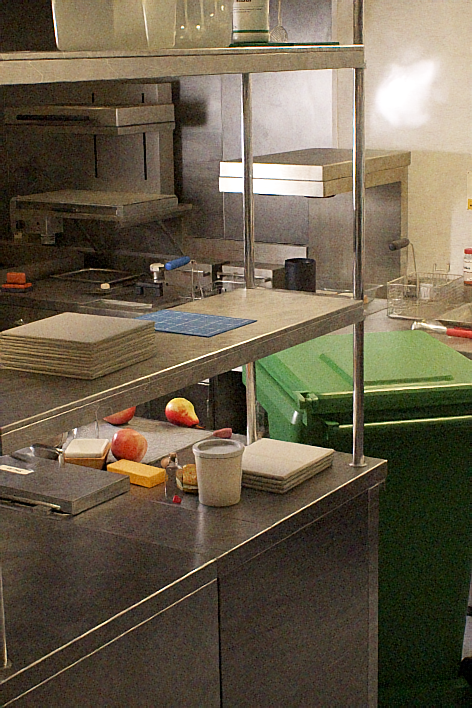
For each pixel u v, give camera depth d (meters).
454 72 4.859
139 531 2.637
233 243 5.357
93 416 2.166
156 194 5.530
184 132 5.579
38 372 2.307
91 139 5.670
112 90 5.554
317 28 5.132
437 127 4.940
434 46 4.882
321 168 4.350
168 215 5.510
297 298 2.949
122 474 2.883
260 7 2.759
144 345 2.391
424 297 4.827
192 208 5.635
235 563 2.549
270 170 4.461
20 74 1.935
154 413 4.870
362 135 2.845
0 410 2.077
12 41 6.005
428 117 4.952
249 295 2.995
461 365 3.521
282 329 2.639
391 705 3.536
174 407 3.333
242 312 2.805
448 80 4.878
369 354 3.613
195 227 5.647
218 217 5.570
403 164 4.829
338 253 5.060
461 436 3.414
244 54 2.419
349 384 3.346
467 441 3.422
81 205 5.566
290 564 2.739
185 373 2.373
